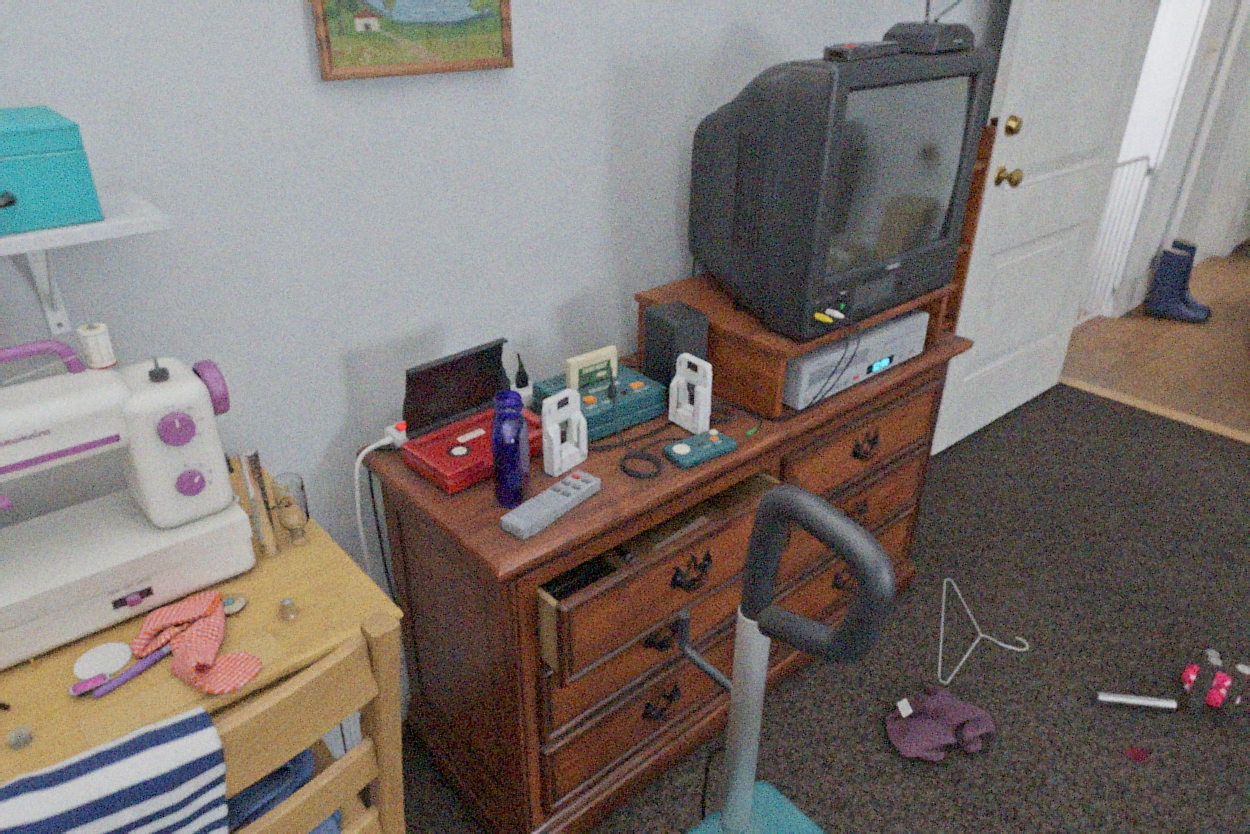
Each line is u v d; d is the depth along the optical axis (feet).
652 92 5.664
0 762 2.782
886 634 6.941
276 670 3.160
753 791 3.061
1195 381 11.313
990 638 6.898
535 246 5.469
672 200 6.140
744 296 5.279
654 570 4.501
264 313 4.455
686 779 5.682
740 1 5.900
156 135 3.847
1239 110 15.420
